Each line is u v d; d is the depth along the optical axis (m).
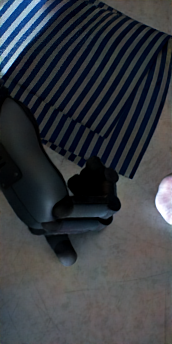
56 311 0.596
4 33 0.663
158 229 0.618
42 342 0.588
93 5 0.673
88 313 0.596
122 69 0.657
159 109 0.649
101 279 0.604
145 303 0.600
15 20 0.666
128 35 0.659
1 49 0.660
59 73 0.654
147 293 0.602
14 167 0.470
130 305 0.599
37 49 0.659
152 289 0.603
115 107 0.645
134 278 0.605
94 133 0.639
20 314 0.594
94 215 0.489
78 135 0.638
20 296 0.598
